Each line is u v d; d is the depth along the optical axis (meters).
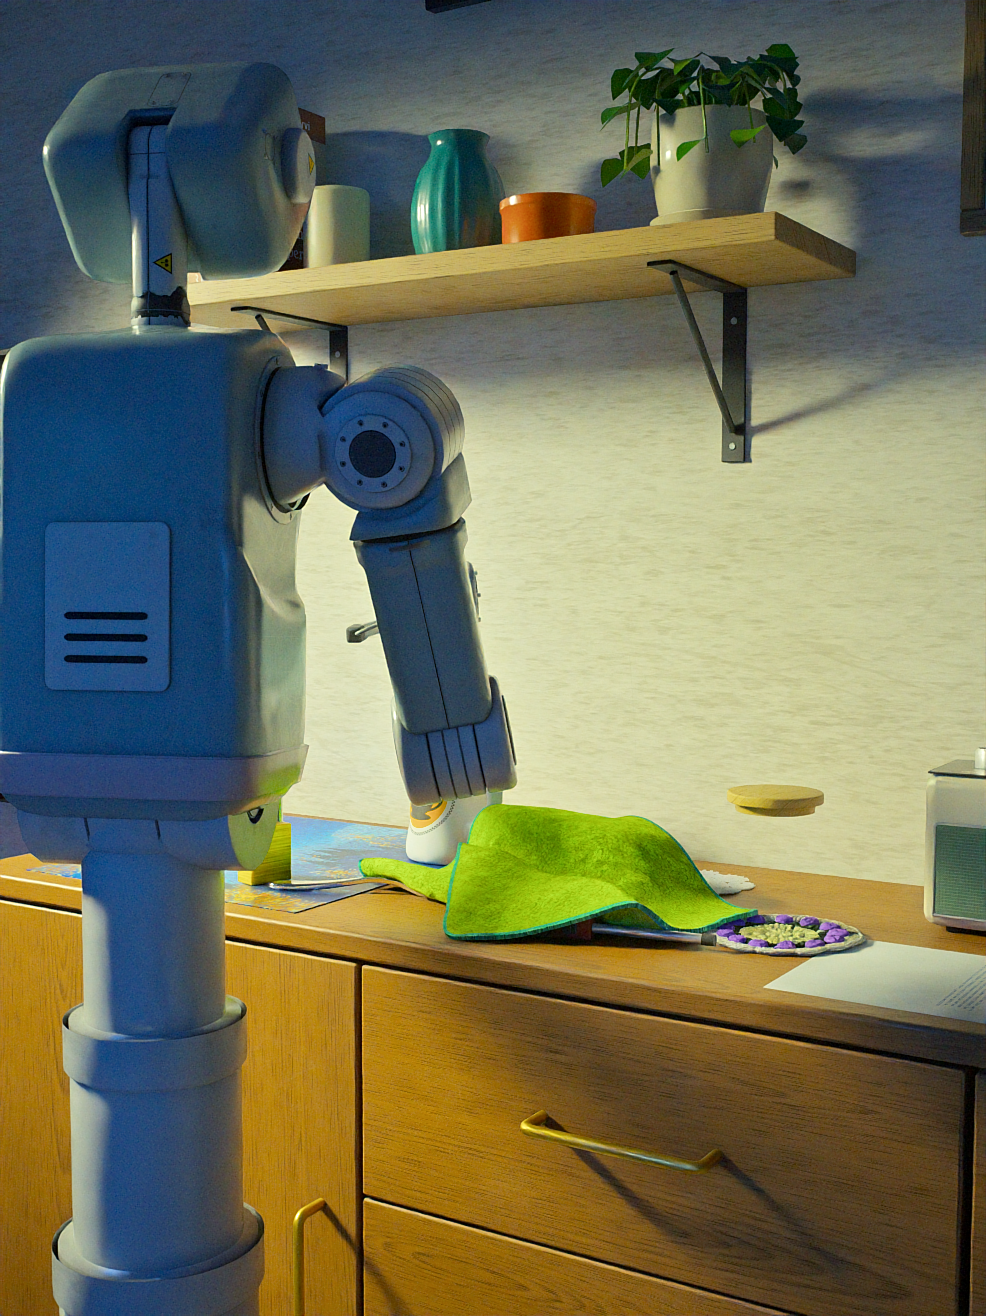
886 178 1.400
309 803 1.799
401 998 1.204
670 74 1.373
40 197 1.979
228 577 0.911
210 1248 0.974
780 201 1.455
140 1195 0.954
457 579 0.981
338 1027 1.239
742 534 1.494
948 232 1.374
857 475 1.431
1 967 1.451
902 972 1.109
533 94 1.589
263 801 0.971
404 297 1.536
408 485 0.944
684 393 1.518
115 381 0.920
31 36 1.971
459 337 1.653
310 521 1.775
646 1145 1.096
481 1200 1.175
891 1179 1.002
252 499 0.939
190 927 0.964
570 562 1.597
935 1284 0.990
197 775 0.914
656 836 1.324
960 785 1.208
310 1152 1.262
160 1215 0.956
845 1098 1.015
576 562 1.593
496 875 1.301
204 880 0.970
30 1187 1.448
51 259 1.974
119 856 0.951
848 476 1.435
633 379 1.547
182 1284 0.950
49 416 0.927
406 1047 1.204
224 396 0.910
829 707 1.458
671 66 1.506
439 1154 1.193
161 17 1.852
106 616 0.919
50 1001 1.418
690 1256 1.083
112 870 0.953
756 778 1.501
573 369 1.582
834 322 1.434
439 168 1.502
